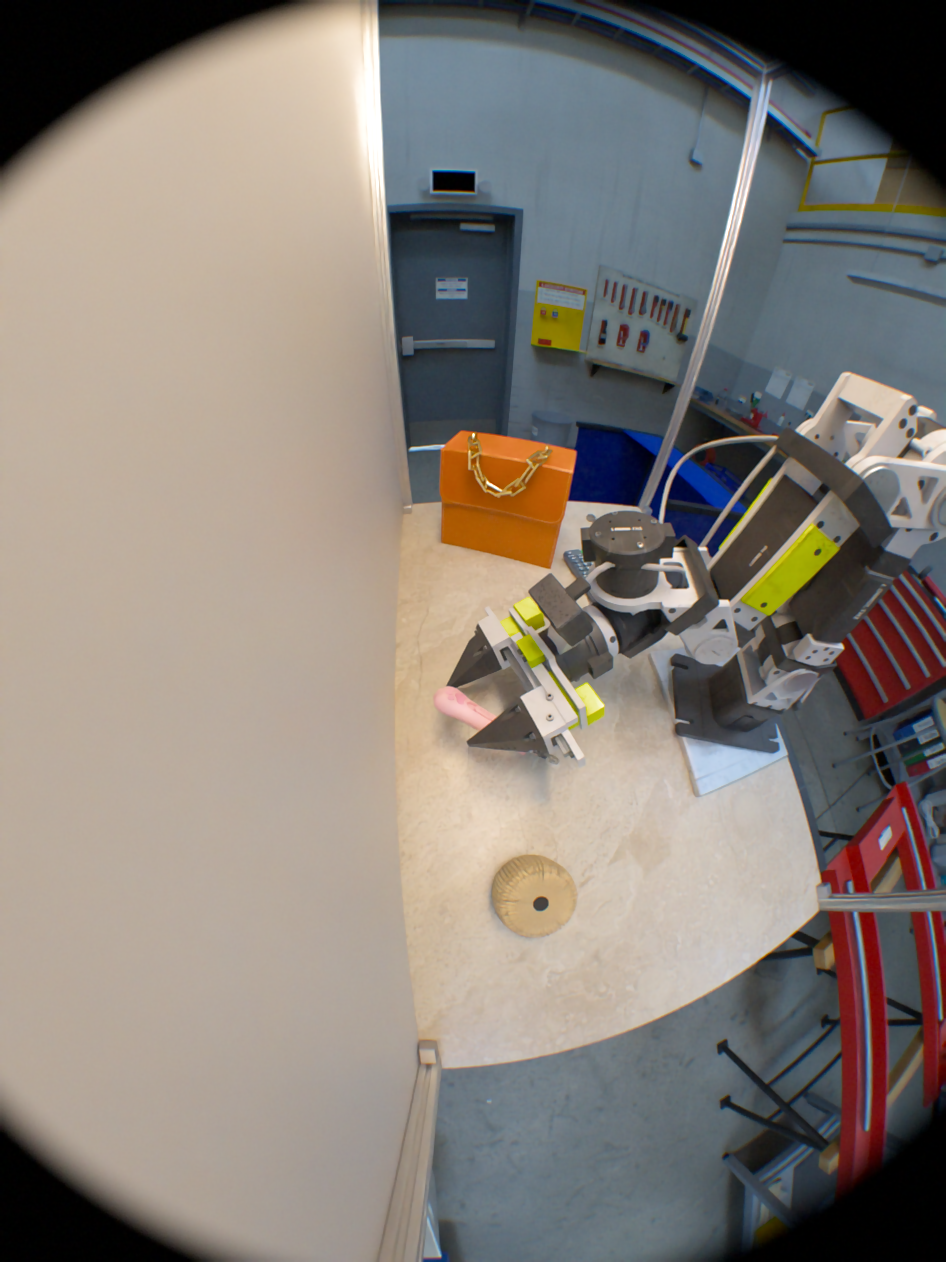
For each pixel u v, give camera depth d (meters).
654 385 1.985
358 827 0.179
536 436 2.204
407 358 1.891
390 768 0.308
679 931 0.211
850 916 0.228
